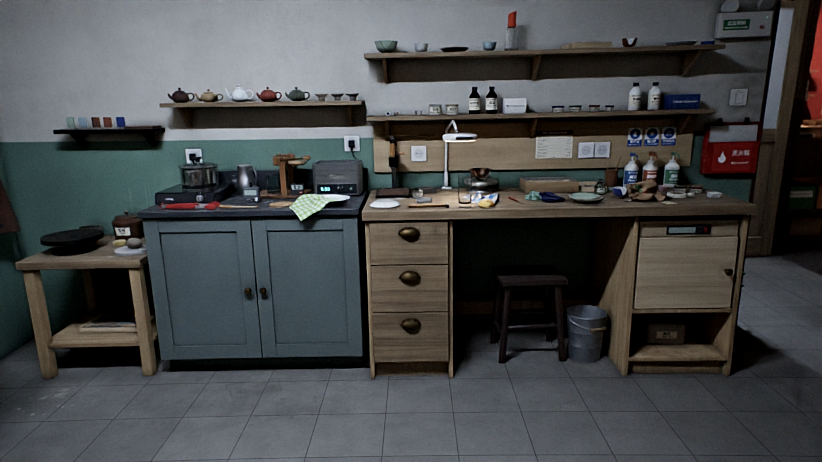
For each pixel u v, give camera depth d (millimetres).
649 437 2296
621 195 2753
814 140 5100
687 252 2632
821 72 7422
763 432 2328
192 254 2716
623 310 2756
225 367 2924
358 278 2732
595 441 2272
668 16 2940
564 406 2523
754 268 4402
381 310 2687
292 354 2829
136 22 2963
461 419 2434
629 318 2707
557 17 2942
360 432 2355
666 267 2650
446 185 3114
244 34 2972
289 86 3033
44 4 2947
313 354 2829
